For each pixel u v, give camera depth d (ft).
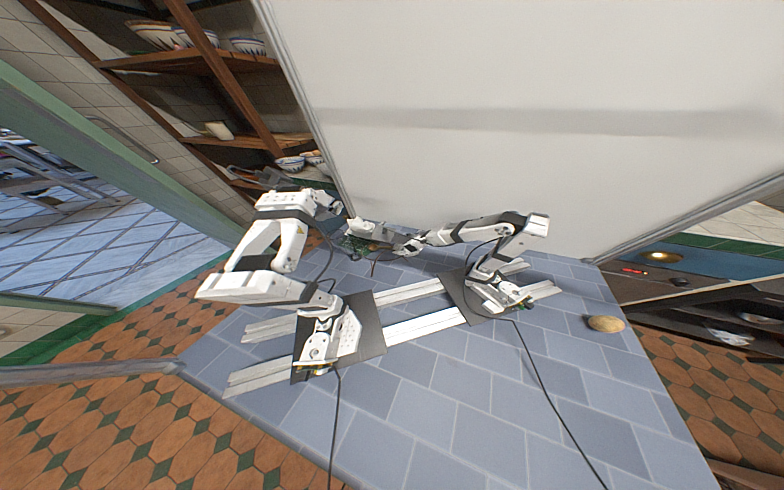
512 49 0.722
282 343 1.084
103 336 3.224
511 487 0.676
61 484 1.977
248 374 0.871
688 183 0.914
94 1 2.420
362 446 0.759
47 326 2.975
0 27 2.043
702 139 0.770
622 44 0.636
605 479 0.689
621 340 1.083
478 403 0.864
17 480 2.000
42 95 1.333
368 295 1.199
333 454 0.743
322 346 0.766
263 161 5.000
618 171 0.963
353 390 0.906
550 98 0.808
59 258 4.851
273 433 0.791
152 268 4.533
